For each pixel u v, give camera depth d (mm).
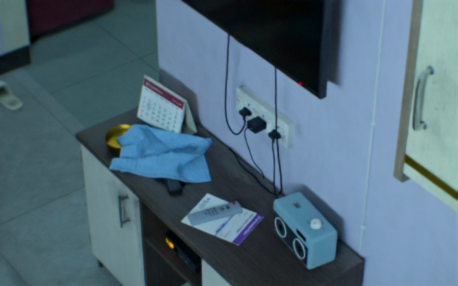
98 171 3672
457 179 2139
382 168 2993
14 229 4223
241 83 3417
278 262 3203
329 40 2776
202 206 3388
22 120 4767
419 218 2943
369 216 3132
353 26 2854
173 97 3593
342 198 3208
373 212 3108
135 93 4930
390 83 2822
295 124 3259
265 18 2935
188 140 3617
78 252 4130
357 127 3014
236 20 3054
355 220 3197
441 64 2047
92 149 3602
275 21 2902
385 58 2799
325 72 2832
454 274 2911
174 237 3571
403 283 3121
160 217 3371
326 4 2699
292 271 3175
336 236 3143
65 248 4146
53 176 4474
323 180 3254
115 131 3646
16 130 4711
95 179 3720
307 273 3169
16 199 4360
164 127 3654
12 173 4485
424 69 2093
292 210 3197
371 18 2781
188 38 3576
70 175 4480
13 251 4127
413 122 2127
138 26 5370
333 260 3212
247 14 2998
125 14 5457
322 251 3147
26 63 5094
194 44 3559
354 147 3062
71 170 4505
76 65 5101
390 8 2706
